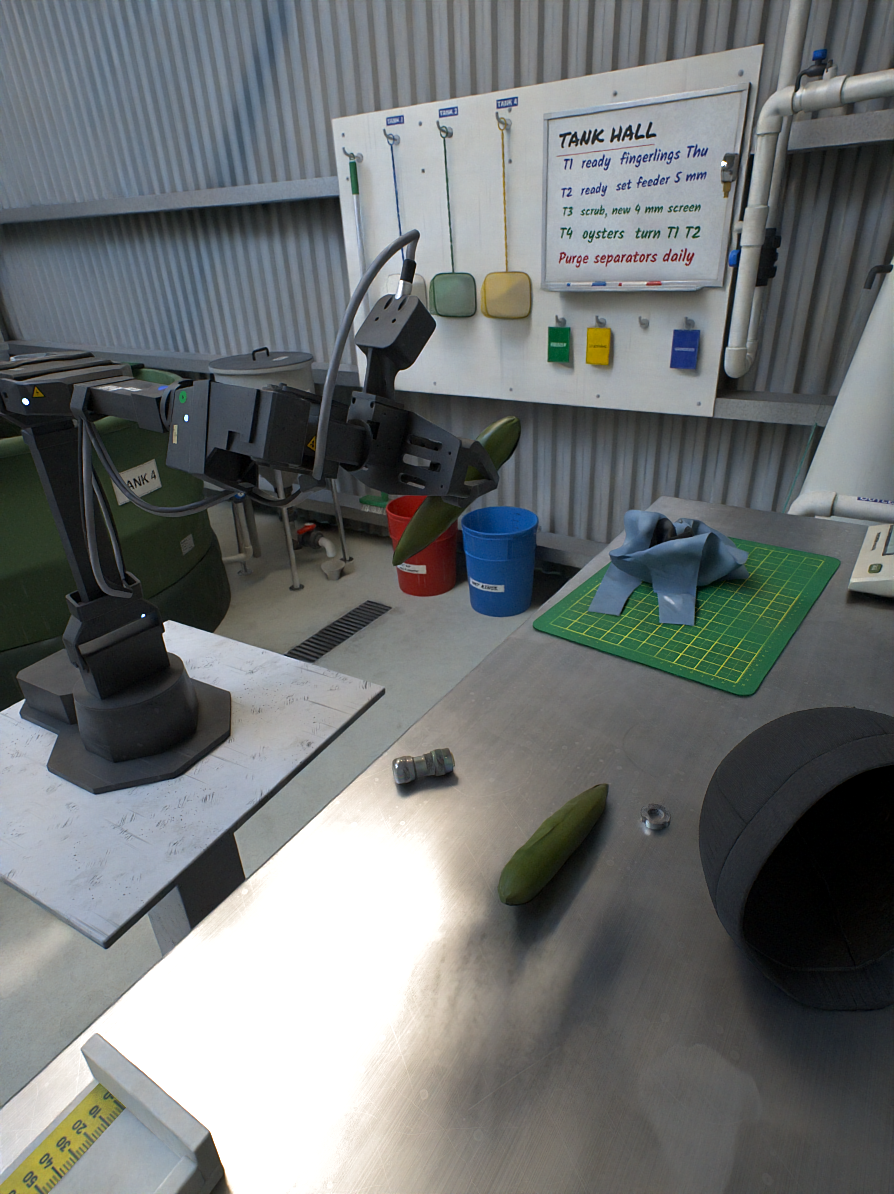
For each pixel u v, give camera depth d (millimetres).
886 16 1872
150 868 684
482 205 2480
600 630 948
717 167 2044
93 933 623
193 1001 515
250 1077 467
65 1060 483
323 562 3395
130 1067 433
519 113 2290
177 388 512
